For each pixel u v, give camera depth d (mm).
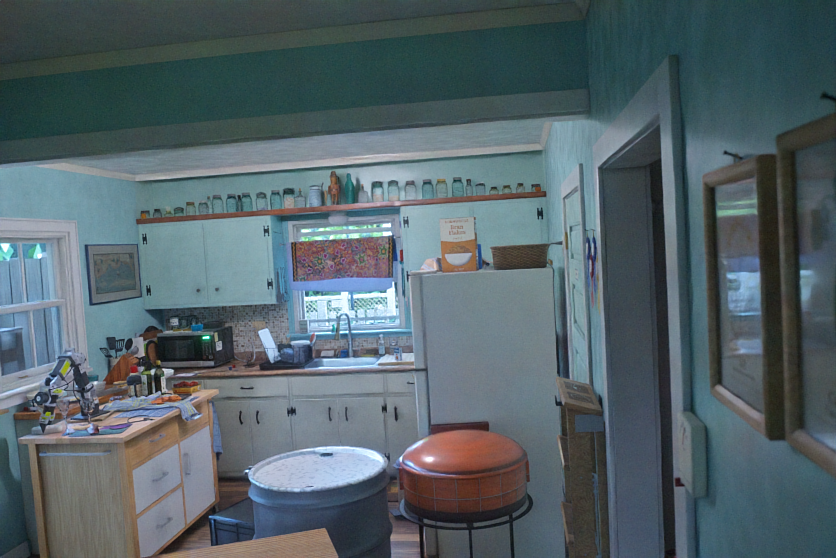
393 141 5101
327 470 3266
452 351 3911
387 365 5658
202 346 5994
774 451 755
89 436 3907
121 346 5540
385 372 5628
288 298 6240
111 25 2228
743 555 881
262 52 2450
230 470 5835
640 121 1351
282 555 2499
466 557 3971
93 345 5406
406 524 4739
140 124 2524
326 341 6300
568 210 3499
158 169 5841
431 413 3947
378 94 2406
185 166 5763
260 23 2311
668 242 1162
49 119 2569
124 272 5865
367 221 6206
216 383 5805
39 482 3999
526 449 3890
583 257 2678
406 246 5849
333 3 2166
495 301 3864
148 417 4310
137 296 6050
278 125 2442
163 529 4284
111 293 5659
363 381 5644
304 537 2650
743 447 864
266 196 6298
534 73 2335
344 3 2172
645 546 2132
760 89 741
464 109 2356
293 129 2436
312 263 6152
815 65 603
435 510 3180
